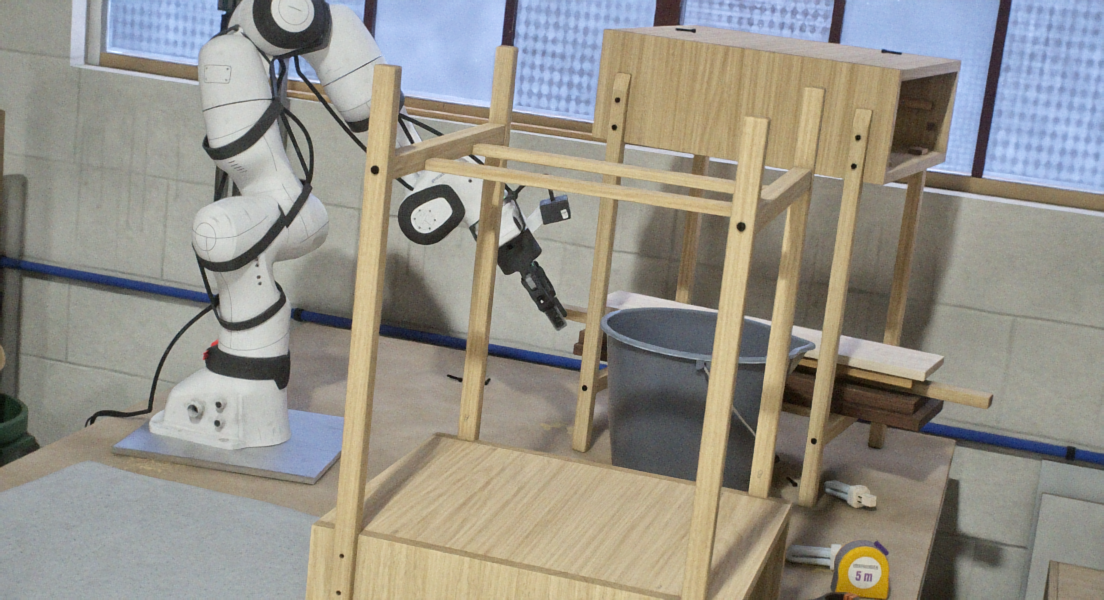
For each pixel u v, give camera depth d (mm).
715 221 3527
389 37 3757
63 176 3927
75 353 4000
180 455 2716
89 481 2587
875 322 3473
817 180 3455
